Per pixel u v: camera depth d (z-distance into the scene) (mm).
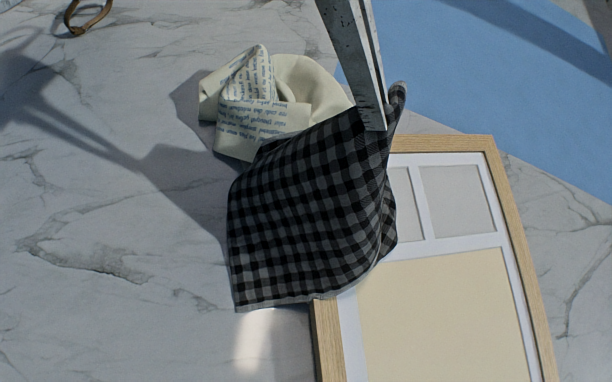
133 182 337
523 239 333
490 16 533
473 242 329
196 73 401
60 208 315
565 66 518
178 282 305
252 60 344
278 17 456
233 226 316
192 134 367
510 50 504
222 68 355
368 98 192
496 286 315
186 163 353
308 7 472
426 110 422
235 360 286
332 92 367
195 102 384
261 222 302
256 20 448
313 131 244
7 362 250
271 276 309
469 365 282
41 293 281
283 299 304
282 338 298
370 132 213
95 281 294
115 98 374
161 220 326
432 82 444
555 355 316
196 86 393
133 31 418
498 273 320
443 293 306
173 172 347
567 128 454
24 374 250
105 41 407
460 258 322
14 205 309
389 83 431
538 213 385
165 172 346
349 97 414
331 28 169
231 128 345
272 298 306
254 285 310
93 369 264
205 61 410
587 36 581
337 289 280
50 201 317
